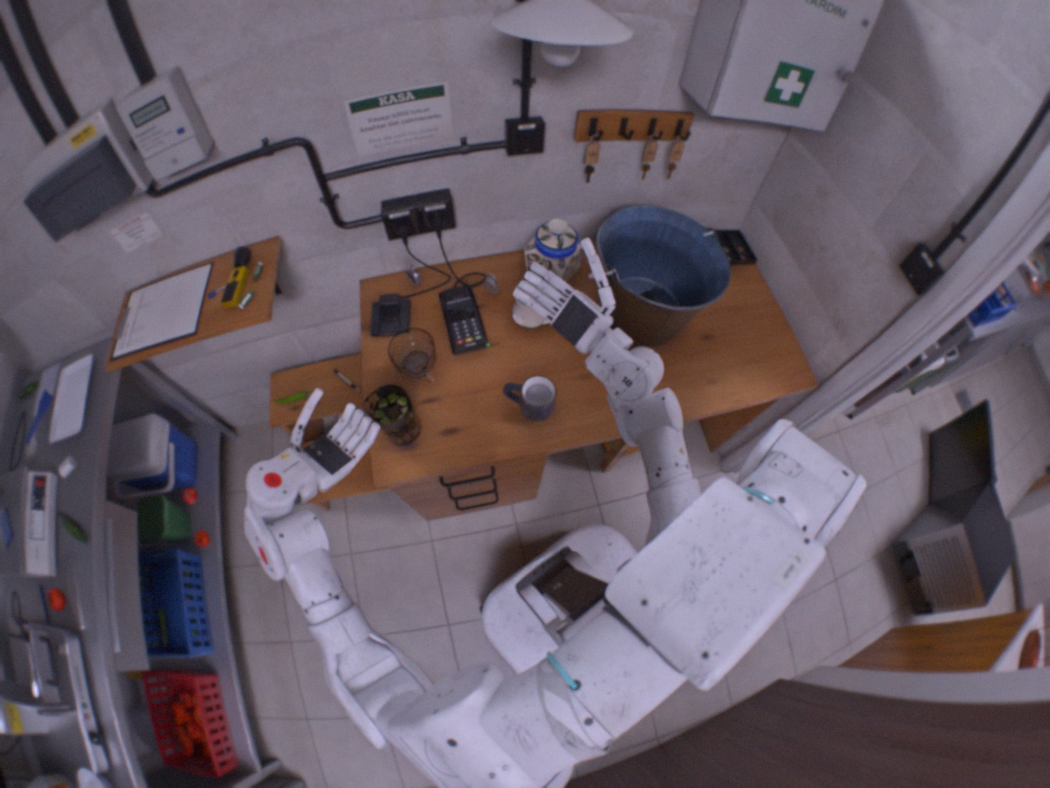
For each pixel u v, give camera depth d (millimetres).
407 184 943
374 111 738
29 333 806
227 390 1501
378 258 1140
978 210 459
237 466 1711
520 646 1145
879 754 563
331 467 702
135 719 954
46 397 871
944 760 368
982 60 285
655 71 767
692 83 748
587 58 725
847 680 1103
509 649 1140
